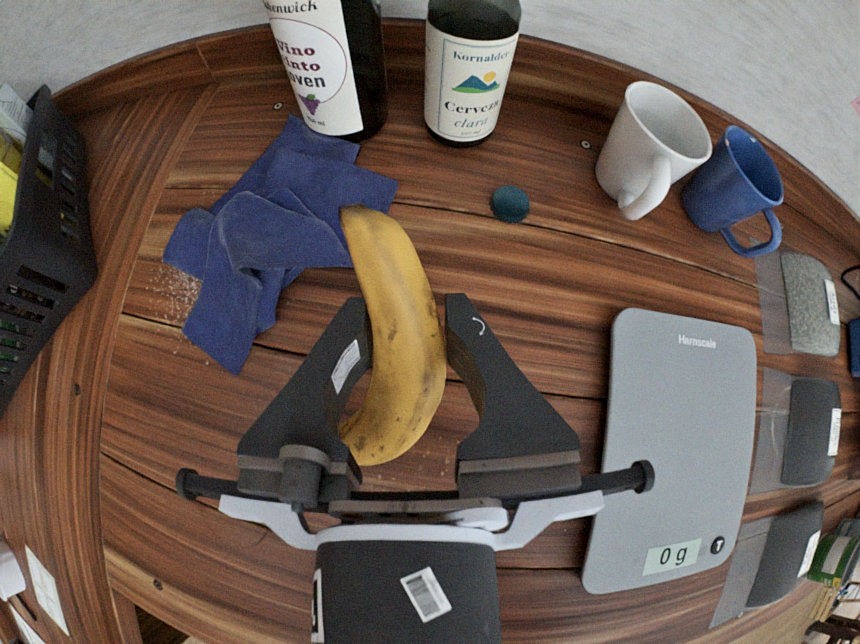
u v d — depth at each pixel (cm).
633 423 22.5
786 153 23.9
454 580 7.5
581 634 20.0
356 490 11.9
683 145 23.0
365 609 6.8
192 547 21.0
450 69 20.4
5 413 21.4
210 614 19.4
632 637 19.6
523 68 27.3
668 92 20.9
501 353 14.0
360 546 8.0
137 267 26.1
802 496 22.0
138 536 20.6
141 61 25.1
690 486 21.4
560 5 20.8
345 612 6.8
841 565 12.6
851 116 13.1
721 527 20.4
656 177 19.7
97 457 21.9
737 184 20.5
